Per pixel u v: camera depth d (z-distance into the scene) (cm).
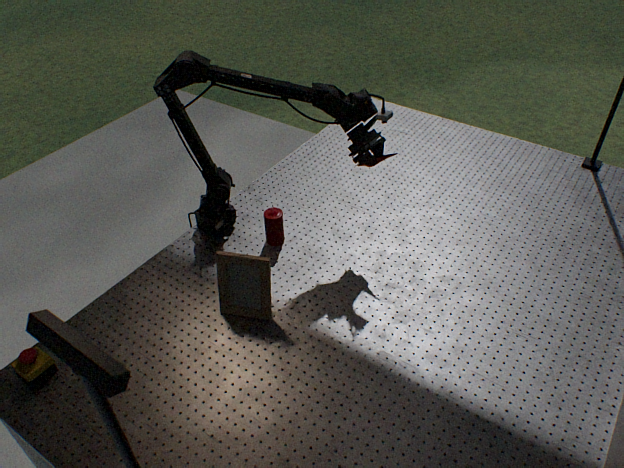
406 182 192.8
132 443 117.4
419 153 207.8
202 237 170.6
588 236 168.8
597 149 194.7
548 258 161.2
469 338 138.8
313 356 134.5
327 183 192.9
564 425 119.5
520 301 148.0
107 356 63.4
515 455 114.3
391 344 137.1
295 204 183.4
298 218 177.5
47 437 118.8
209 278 156.3
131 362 133.8
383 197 186.0
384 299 149.1
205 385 128.4
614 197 184.3
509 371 130.5
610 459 108.8
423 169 199.2
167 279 156.2
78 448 116.7
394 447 115.9
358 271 157.8
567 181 192.0
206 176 159.9
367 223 175.0
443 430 119.4
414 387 127.3
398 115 231.8
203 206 165.1
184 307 147.7
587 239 167.7
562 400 124.8
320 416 122.6
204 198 170.6
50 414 123.1
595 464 112.7
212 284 154.4
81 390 127.8
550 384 127.6
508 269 157.7
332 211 180.2
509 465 112.6
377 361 133.1
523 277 155.1
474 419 120.8
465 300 148.5
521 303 147.4
